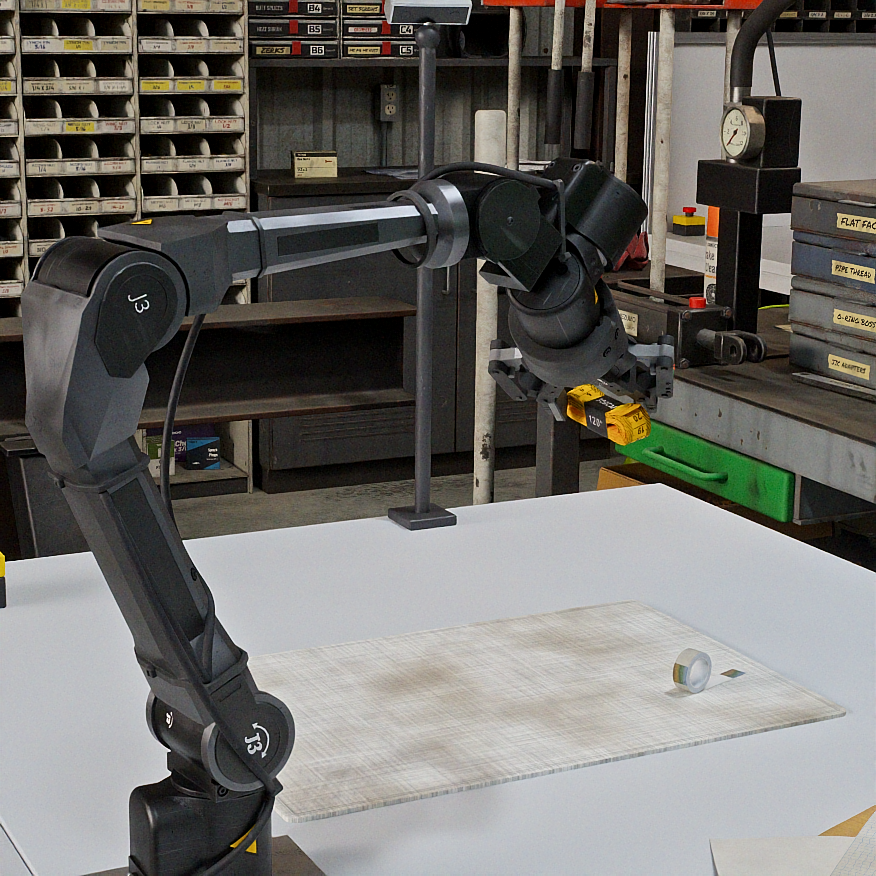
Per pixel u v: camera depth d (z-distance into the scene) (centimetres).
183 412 298.4
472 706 158.1
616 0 275.9
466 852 131.8
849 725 156.0
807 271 243.8
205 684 111.0
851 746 151.6
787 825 136.8
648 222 548.0
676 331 246.5
